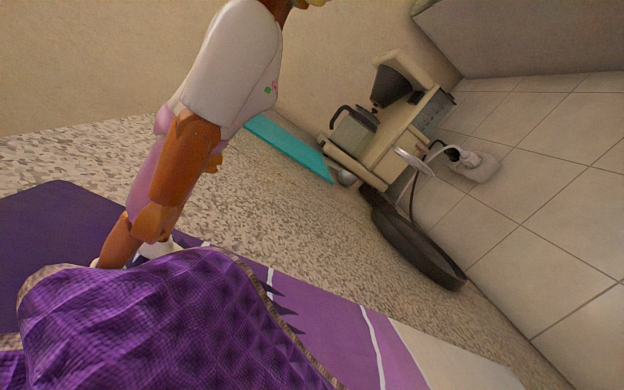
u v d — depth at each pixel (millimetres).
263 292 92
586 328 319
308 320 116
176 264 71
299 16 710
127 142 145
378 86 647
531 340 358
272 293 116
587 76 483
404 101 700
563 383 295
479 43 621
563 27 439
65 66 701
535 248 412
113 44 690
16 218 75
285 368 77
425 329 185
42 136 108
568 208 401
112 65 712
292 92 803
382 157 672
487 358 213
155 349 51
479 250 490
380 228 344
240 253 126
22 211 77
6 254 66
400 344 146
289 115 836
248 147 288
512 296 405
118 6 653
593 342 309
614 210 353
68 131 121
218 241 123
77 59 696
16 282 63
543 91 549
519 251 429
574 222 385
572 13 407
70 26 661
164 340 53
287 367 78
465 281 323
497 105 644
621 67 433
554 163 454
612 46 411
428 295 253
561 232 393
